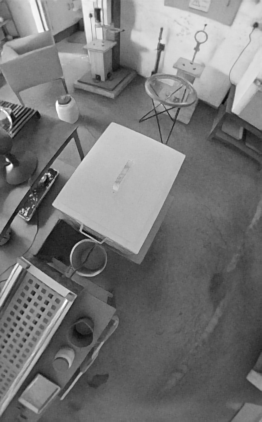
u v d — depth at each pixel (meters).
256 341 1.156
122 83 1.975
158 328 1.289
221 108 1.772
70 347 0.768
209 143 1.760
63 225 1.570
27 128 0.916
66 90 1.995
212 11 0.902
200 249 1.455
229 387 1.041
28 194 0.837
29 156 0.832
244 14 0.771
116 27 1.418
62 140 0.874
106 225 0.594
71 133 0.884
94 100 1.996
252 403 0.930
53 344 0.777
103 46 1.504
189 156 1.717
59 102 1.587
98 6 1.142
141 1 1.118
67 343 0.778
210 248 1.452
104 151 0.675
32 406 0.649
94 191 0.629
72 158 1.759
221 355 1.161
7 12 1.644
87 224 0.603
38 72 1.603
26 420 0.617
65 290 0.660
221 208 1.549
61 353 0.689
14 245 1.323
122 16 1.367
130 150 0.671
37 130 0.906
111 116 1.902
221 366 1.126
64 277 0.792
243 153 1.610
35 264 0.730
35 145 0.876
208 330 1.247
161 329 1.285
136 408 1.062
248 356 1.120
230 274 1.373
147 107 1.930
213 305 1.309
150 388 1.123
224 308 1.291
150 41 1.545
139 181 0.633
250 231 1.468
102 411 1.065
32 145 0.877
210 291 1.346
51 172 1.482
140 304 1.357
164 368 1.176
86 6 1.365
